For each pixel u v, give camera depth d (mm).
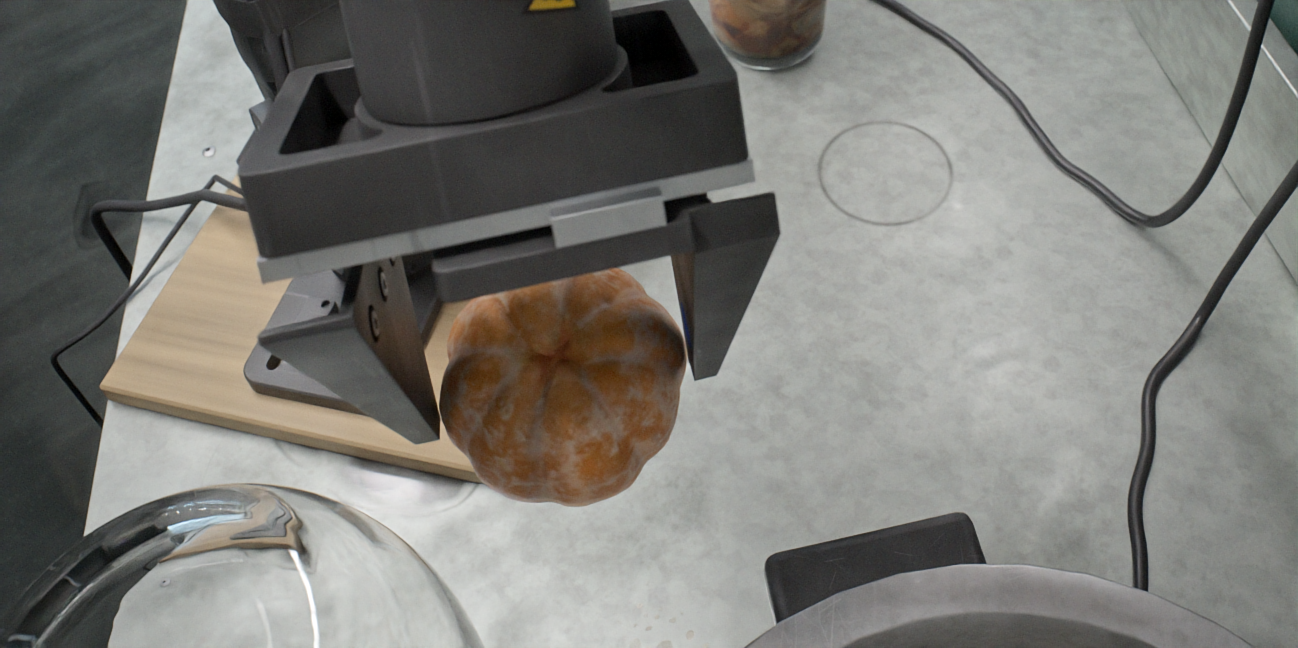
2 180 1818
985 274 613
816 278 613
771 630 328
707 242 252
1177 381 566
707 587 499
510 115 241
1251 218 636
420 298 577
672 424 330
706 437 549
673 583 500
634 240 244
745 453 543
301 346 241
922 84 711
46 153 1859
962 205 645
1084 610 330
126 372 558
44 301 1655
